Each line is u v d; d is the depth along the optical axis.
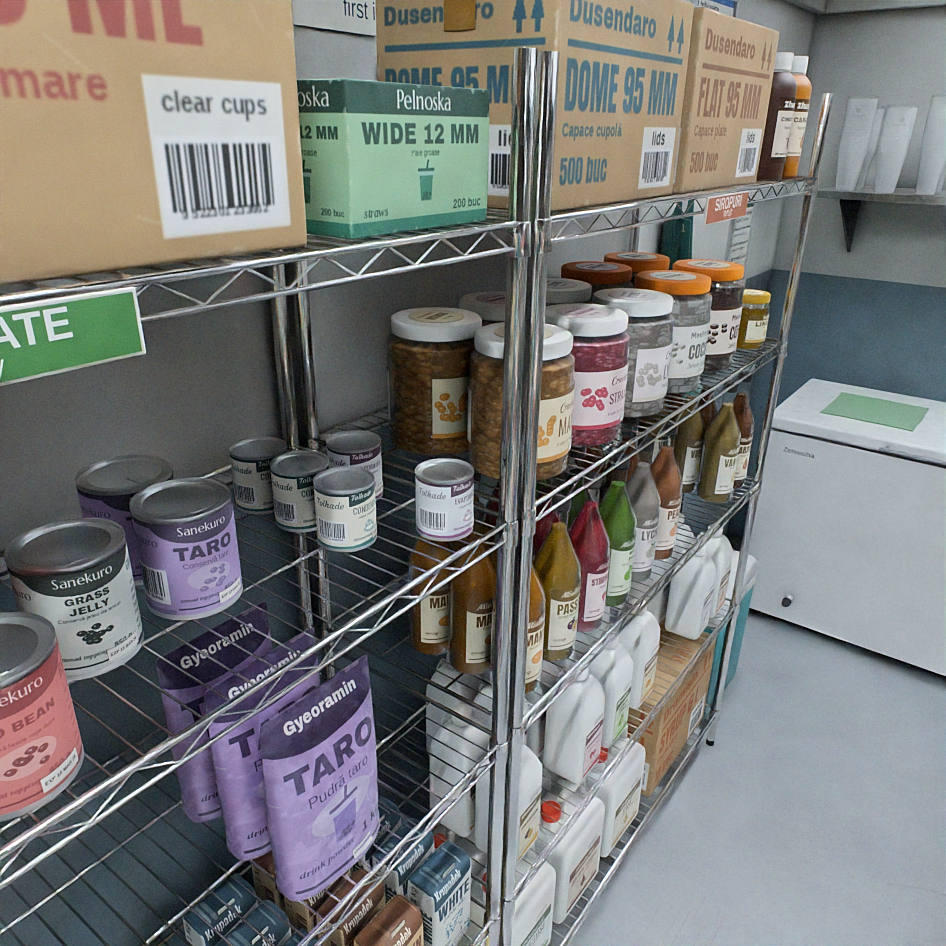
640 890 1.990
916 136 2.804
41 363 0.478
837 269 3.092
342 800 0.932
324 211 0.714
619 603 1.519
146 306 1.029
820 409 2.843
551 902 1.642
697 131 1.249
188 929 1.162
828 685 2.735
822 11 2.800
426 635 1.351
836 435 2.674
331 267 1.273
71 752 0.612
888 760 2.416
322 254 0.651
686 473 1.970
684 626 2.070
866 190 2.742
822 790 2.301
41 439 0.962
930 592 2.660
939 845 2.133
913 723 2.568
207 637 0.987
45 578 0.679
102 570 0.703
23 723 0.563
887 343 3.070
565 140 0.946
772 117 1.576
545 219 0.905
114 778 0.618
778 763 2.395
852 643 2.883
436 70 0.986
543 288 0.942
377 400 1.448
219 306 0.584
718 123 1.311
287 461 1.000
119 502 0.829
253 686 0.720
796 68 1.630
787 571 2.942
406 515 1.613
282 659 0.965
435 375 1.164
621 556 1.470
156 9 0.513
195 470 1.158
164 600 0.805
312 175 0.708
